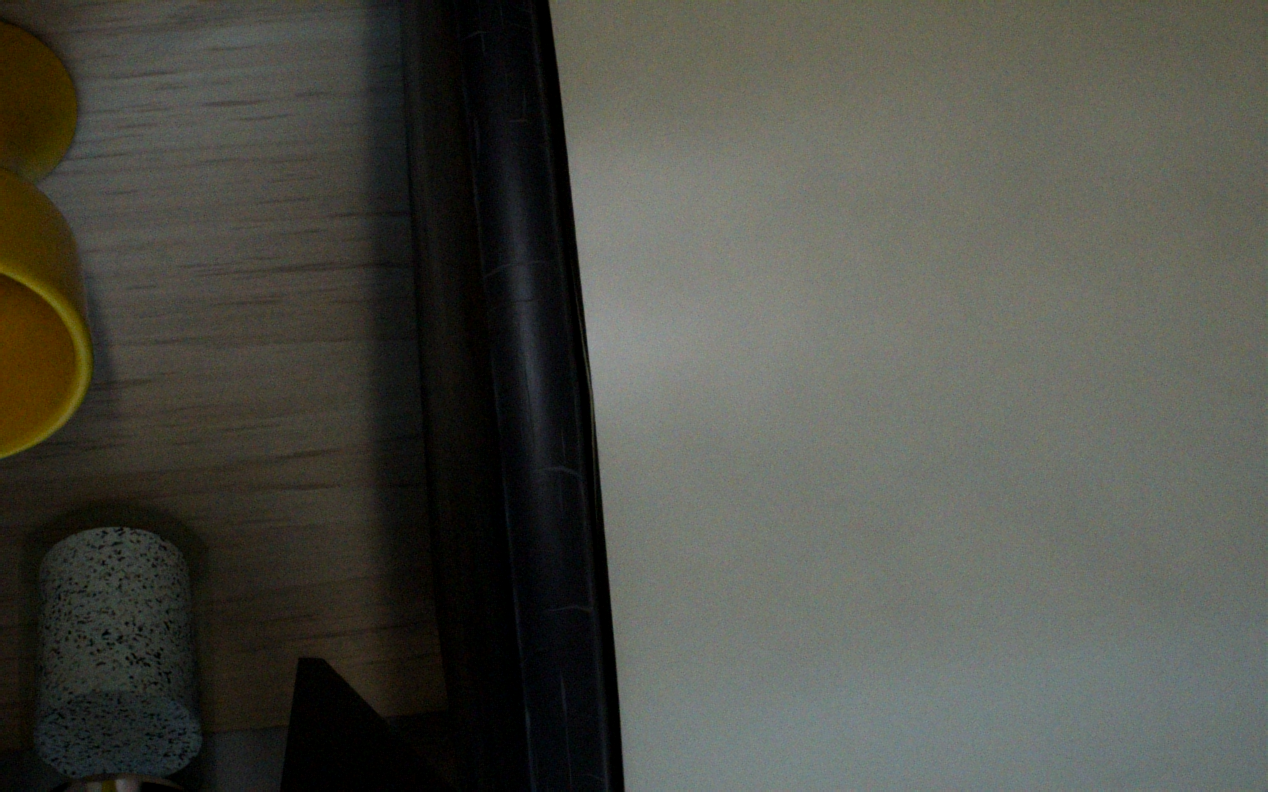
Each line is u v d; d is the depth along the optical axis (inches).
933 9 9.21
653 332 8.91
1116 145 9.24
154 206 14.39
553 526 8.74
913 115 9.12
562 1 9.03
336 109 14.05
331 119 14.11
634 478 8.94
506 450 8.70
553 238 8.74
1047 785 9.58
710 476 8.99
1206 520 9.36
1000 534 9.22
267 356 15.66
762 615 9.10
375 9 13.49
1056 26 9.26
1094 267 9.19
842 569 9.13
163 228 14.55
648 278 8.92
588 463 9.19
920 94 9.13
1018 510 9.22
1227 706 9.61
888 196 9.08
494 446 8.74
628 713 9.09
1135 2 9.34
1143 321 9.21
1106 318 9.18
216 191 14.39
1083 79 9.24
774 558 9.08
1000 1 9.26
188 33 13.36
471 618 11.91
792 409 9.00
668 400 8.91
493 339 8.68
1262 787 9.81
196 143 14.05
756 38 9.08
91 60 13.37
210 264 14.88
